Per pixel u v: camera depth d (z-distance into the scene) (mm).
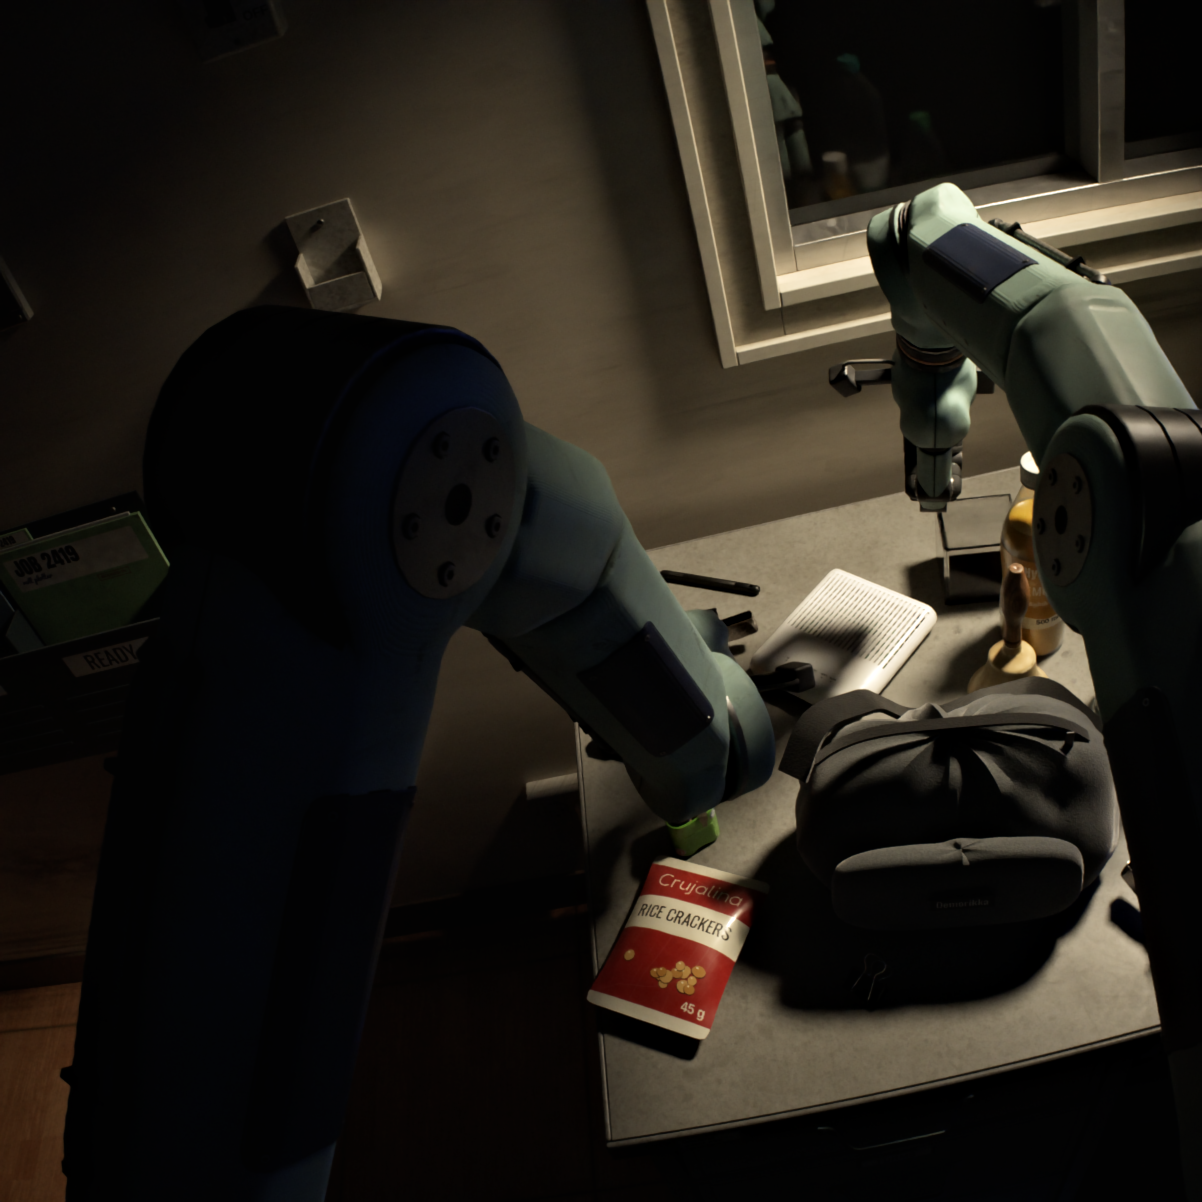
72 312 1080
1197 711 376
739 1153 896
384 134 982
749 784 633
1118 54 961
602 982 887
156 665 319
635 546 460
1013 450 1263
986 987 814
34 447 1188
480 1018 1737
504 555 359
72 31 888
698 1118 803
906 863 791
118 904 333
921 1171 977
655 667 500
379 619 315
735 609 1180
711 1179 939
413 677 337
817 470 1272
